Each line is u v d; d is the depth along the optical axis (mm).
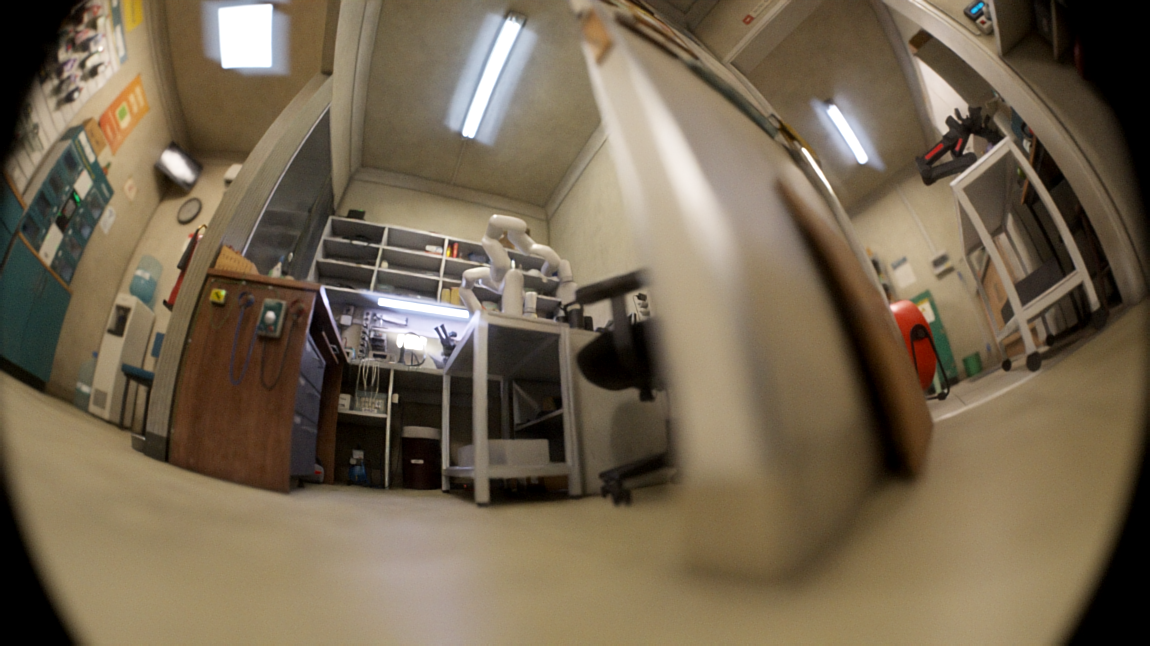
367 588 218
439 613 195
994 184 517
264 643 77
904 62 1447
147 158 1045
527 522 697
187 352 653
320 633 116
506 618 197
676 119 413
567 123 2676
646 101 417
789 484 204
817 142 2696
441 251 2704
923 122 1974
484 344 1246
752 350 248
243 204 962
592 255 2721
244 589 124
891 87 1787
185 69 941
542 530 591
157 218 1405
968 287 2036
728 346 271
